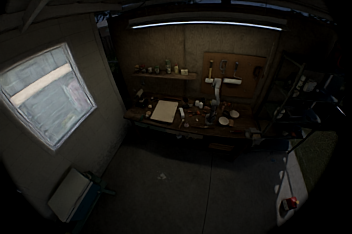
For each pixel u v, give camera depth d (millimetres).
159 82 1791
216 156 1659
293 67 965
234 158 1455
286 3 683
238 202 974
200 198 1143
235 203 975
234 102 1559
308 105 989
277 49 957
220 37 1142
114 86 1803
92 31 1248
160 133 1868
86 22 1129
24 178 455
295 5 645
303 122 900
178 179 1427
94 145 1406
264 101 1335
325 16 507
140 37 1444
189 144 1753
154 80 1799
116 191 1273
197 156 1719
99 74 1481
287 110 1127
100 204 1069
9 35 409
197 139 1814
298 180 863
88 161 1270
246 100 1470
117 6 1206
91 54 1304
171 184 1370
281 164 1199
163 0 1122
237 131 1114
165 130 1444
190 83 1622
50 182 692
